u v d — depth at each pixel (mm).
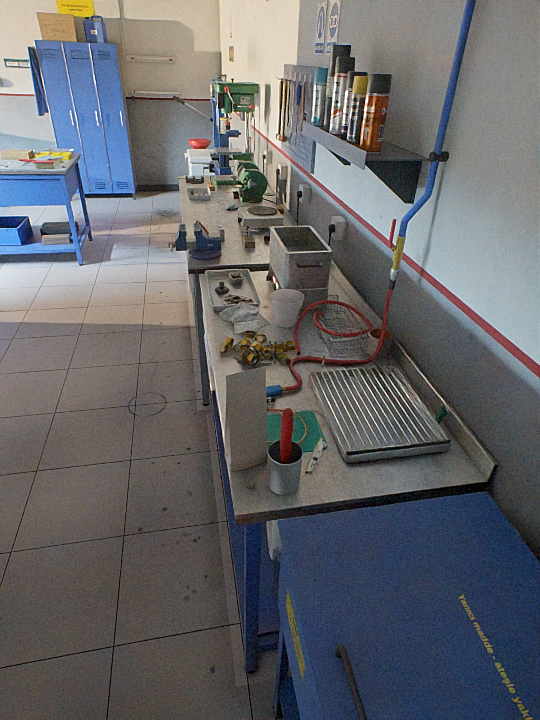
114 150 6077
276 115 3196
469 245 1174
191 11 5837
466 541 968
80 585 1800
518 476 1063
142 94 6111
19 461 2327
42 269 4351
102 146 6027
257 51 3680
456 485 1138
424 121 1340
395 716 709
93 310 3698
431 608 848
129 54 5959
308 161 2452
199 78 6240
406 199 1435
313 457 1188
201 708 1478
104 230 5350
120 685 1524
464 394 1246
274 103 3228
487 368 1141
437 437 1220
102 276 4260
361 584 882
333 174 2139
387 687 740
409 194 1428
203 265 2221
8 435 2481
